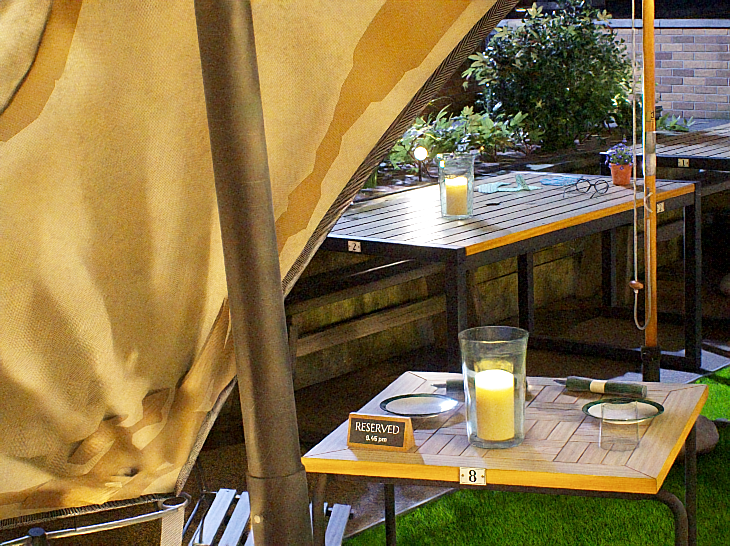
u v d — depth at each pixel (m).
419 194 6.821
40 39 1.707
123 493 2.663
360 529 5.251
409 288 7.432
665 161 7.663
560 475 3.294
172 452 2.603
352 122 1.936
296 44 1.830
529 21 9.088
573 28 8.719
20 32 1.687
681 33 15.853
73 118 1.797
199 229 2.065
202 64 1.557
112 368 2.207
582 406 3.747
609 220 6.349
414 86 1.869
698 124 15.465
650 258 5.869
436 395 3.815
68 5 1.701
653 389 3.861
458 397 3.859
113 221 1.966
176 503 5.571
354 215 6.368
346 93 1.895
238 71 1.544
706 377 6.898
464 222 6.122
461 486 3.393
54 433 2.309
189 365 2.364
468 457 3.416
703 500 5.422
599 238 8.327
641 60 16.160
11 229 1.903
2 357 2.074
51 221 1.901
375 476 3.447
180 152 1.913
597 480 3.273
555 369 7.073
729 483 5.566
